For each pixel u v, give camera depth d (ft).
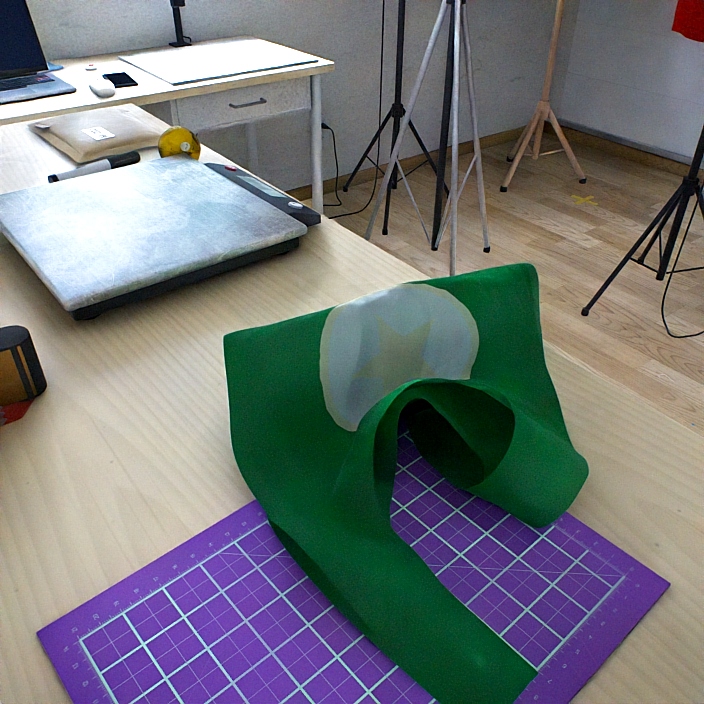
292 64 7.025
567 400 1.776
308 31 8.956
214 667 1.166
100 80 6.064
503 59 11.439
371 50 9.713
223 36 8.284
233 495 1.500
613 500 1.493
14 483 1.527
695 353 6.994
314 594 1.285
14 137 3.511
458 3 6.468
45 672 1.167
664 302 7.825
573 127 12.312
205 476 1.547
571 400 1.776
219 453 1.608
